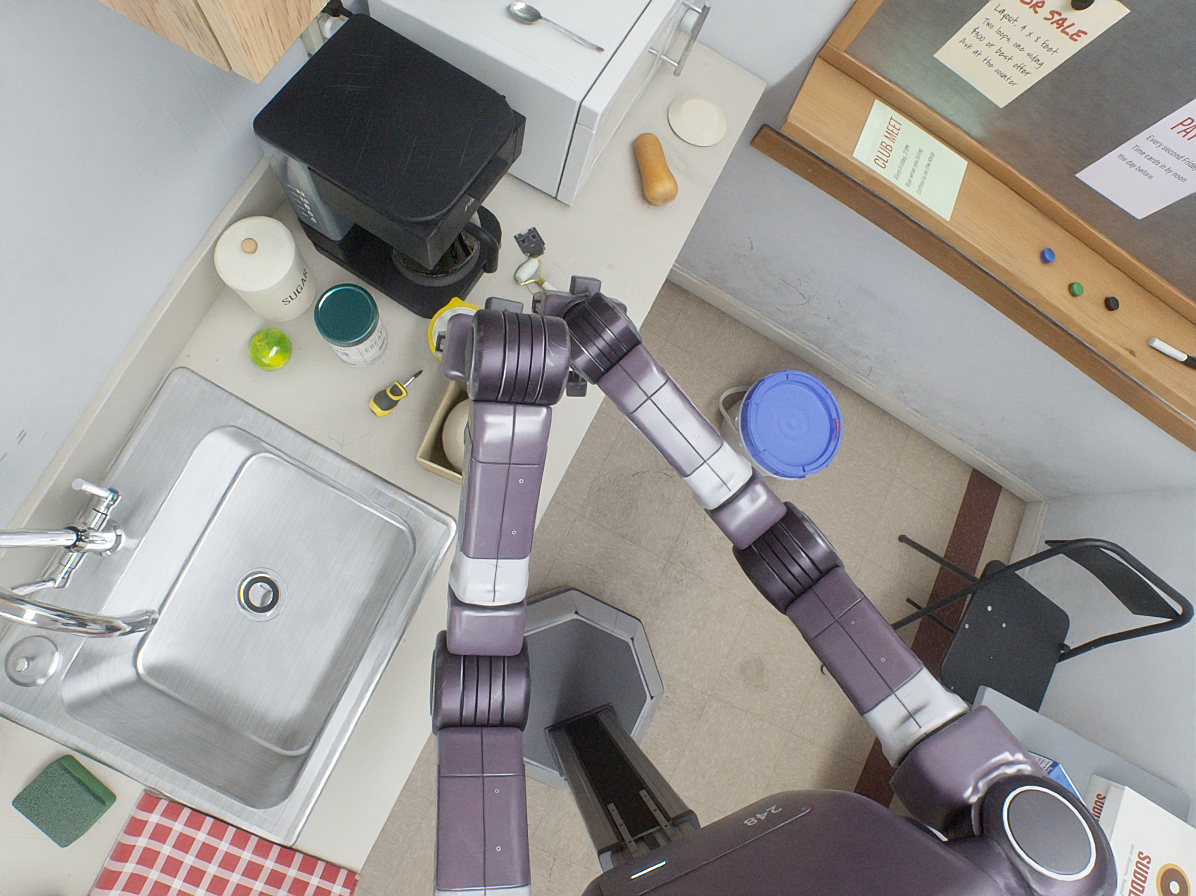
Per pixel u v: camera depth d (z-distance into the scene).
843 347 1.943
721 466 0.647
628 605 1.874
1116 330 1.090
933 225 1.040
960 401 1.874
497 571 0.529
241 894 0.792
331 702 1.014
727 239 1.731
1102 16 0.778
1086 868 0.404
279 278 0.806
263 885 0.799
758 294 1.911
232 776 0.856
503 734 0.538
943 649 2.053
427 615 0.908
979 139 1.039
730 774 1.850
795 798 0.542
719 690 1.885
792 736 1.905
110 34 0.540
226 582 1.010
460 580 0.529
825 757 1.915
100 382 0.773
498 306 0.580
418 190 0.663
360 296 0.835
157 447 0.866
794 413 1.813
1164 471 1.636
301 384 0.924
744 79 1.167
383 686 0.880
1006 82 0.919
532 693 1.535
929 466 2.150
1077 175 0.997
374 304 0.836
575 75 0.791
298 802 0.829
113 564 0.829
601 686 1.570
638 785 1.083
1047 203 1.072
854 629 0.582
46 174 0.552
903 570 2.067
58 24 0.496
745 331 2.088
